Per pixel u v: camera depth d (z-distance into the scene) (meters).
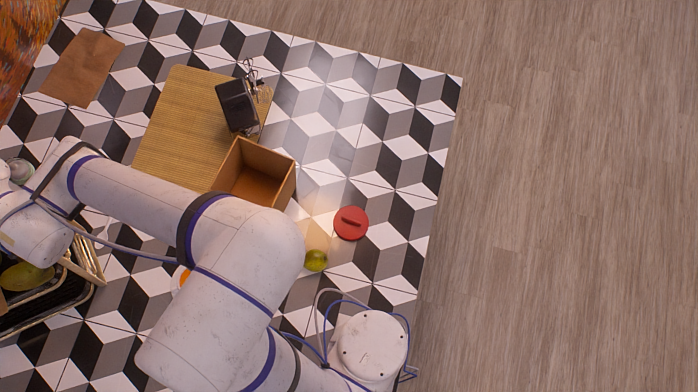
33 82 1.814
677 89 2.837
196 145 1.775
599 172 2.665
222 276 0.808
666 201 2.638
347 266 1.685
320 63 1.900
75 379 1.540
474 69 2.802
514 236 2.538
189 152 1.766
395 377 1.550
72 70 1.824
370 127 1.836
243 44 1.905
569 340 2.405
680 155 2.719
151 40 1.889
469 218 2.552
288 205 1.735
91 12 1.909
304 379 1.023
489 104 2.745
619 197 2.630
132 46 1.877
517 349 2.380
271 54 1.900
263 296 0.822
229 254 0.821
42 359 1.551
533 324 2.417
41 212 1.150
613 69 2.852
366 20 2.855
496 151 2.667
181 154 1.762
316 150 1.798
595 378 2.361
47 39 1.866
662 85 2.839
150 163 1.746
